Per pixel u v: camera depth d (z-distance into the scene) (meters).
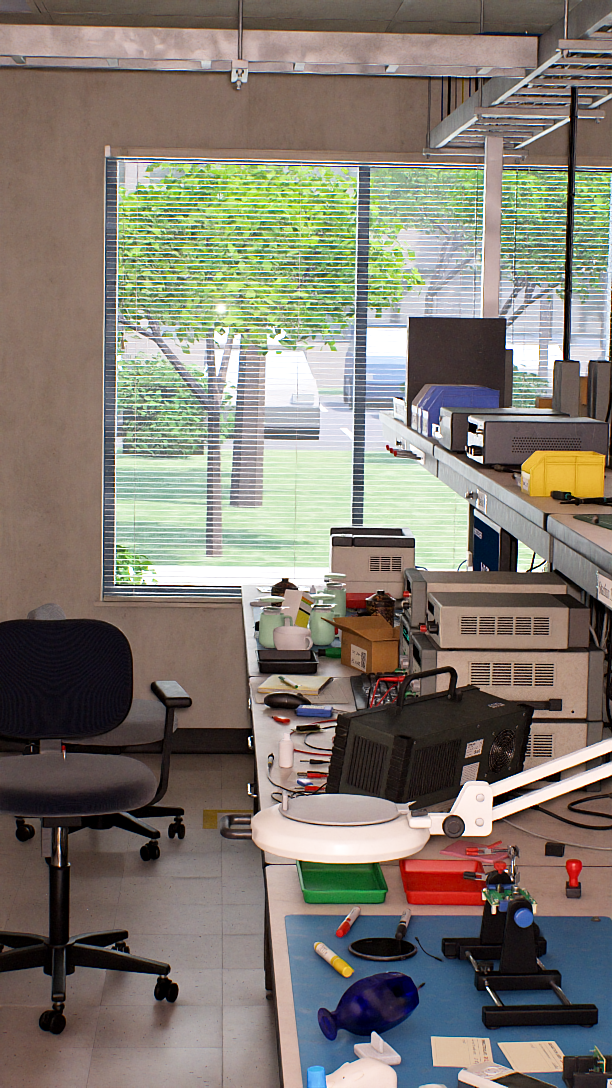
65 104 8.040
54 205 8.080
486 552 5.066
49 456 8.182
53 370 8.147
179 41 5.087
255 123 8.079
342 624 5.591
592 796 3.985
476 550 5.248
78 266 8.108
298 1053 2.631
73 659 5.458
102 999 5.336
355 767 3.663
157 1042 5.029
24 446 8.174
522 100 5.967
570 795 4.082
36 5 7.169
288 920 3.200
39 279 8.107
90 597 8.249
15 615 8.244
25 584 8.232
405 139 8.109
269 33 5.094
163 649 8.283
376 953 3.017
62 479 8.194
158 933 5.911
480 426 4.518
